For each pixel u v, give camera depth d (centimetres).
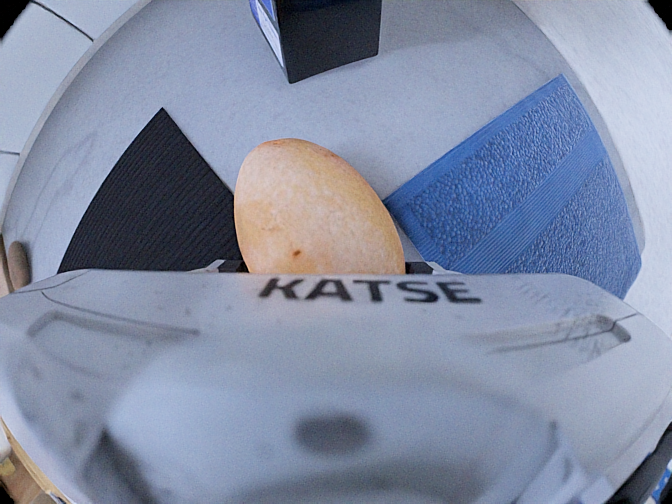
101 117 14.1
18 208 14.3
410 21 14.2
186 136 14.8
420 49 14.5
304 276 7.5
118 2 9.2
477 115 15.1
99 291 5.6
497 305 5.7
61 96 13.2
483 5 13.8
